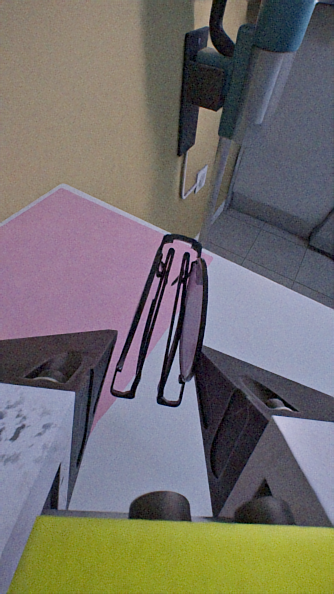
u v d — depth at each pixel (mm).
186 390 218
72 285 272
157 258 73
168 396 215
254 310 269
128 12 340
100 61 339
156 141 549
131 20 350
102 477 181
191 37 463
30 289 266
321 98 891
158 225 782
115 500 174
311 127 970
